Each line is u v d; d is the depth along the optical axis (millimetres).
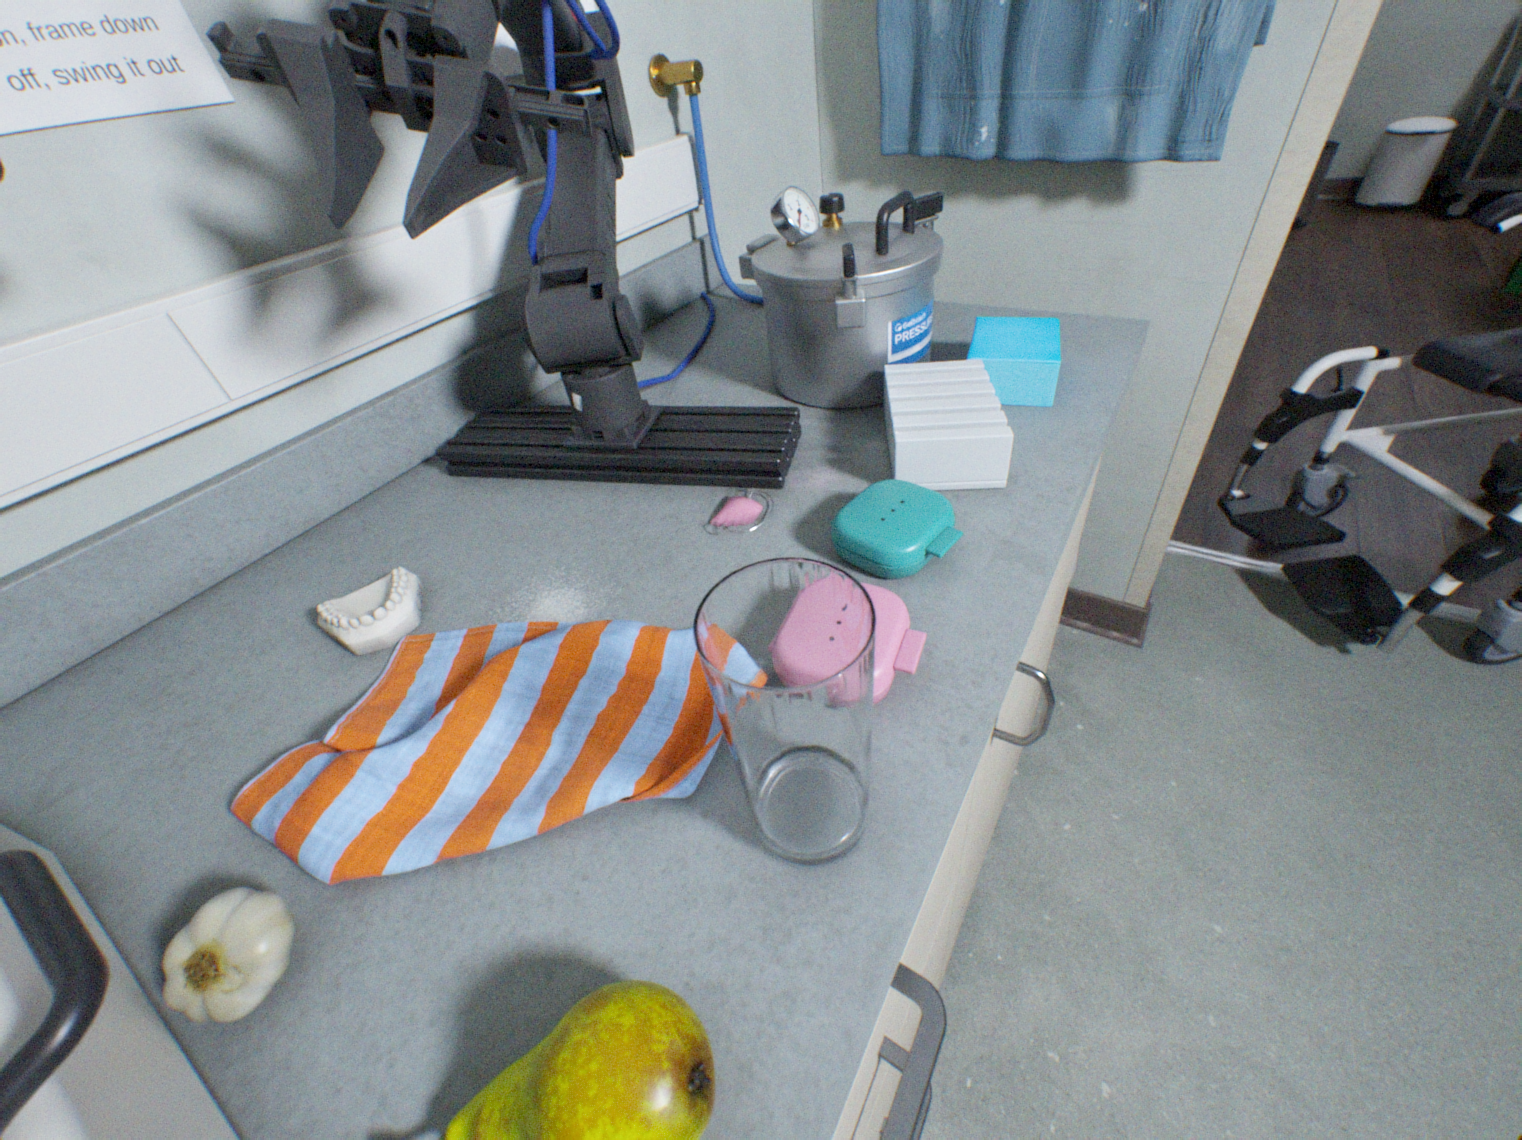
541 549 508
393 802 333
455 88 296
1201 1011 902
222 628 479
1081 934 985
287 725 398
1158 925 984
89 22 403
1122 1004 916
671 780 319
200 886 325
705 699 371
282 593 503
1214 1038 879
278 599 498
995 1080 869
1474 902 968
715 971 268
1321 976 919
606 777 327
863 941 270
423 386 622
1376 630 1224
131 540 470
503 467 592
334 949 293
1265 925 971
